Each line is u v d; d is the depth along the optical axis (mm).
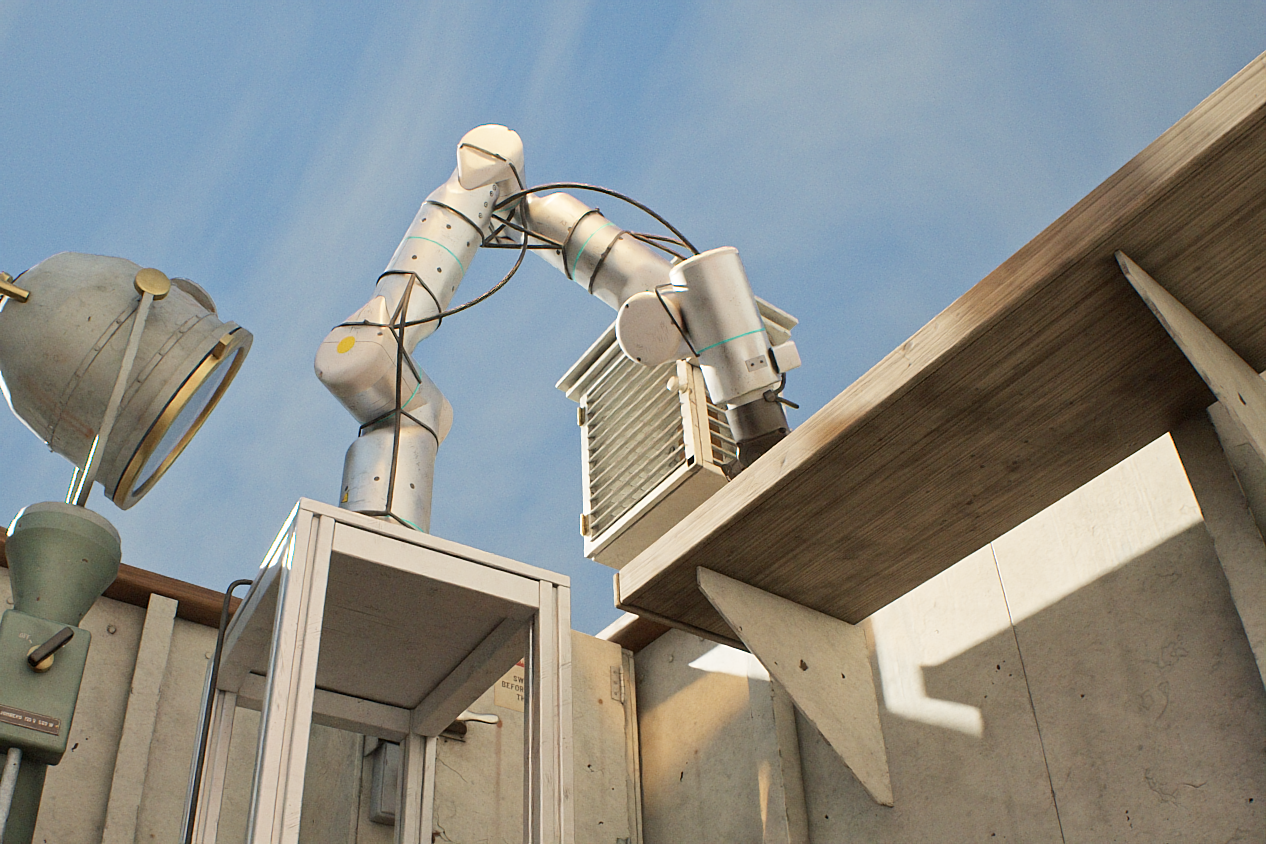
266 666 1390
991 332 985
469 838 1594
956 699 1353
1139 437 1113
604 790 1780
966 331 987
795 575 1349
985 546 1380
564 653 1183
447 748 1646
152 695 1748
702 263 1357
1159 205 847
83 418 1578
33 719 1290
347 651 1357
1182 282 921
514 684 1775
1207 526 1039
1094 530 1237
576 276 1585
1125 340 988
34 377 1559
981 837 1258
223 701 1365
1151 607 1142
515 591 1192
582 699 1844
